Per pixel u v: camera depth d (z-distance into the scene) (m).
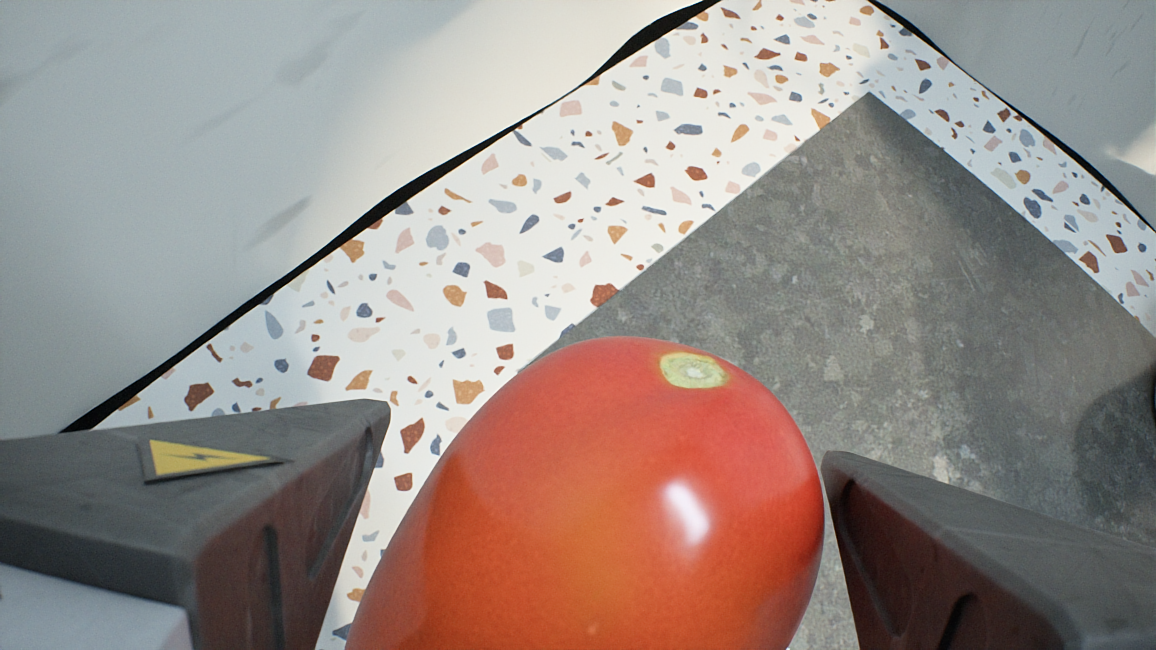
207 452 0.067
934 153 0.476
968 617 0.064
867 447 0.386
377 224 0.429
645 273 0.423
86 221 0.290
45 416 0.349
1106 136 0.464
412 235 0.427
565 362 0.097
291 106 0.335
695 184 0.453
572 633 0.082
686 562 0.082
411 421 0.380
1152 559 0.064
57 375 0.337
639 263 0.427
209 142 0.313
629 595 0.081
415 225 0.430
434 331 0.402
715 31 0.513
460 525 0.089
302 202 0.384
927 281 0.432
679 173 0.456
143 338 0.362
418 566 0.091
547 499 0.085
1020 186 0.471
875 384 0.401
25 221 0.266
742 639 0.086
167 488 0.057
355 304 0.407
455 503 0.092
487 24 0.386
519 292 0.415
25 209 0.263
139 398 0.376
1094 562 0.062
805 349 0.408
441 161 0.449
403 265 0.418
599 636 0.082
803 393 0.397
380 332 0.400
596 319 0.409
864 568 0.090
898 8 0.534
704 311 0.415
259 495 0.061
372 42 0.347
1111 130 0.458
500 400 0.098
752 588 0.085
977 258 0.442
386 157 0.413
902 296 0.427
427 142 0.428
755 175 0.459
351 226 1.329
